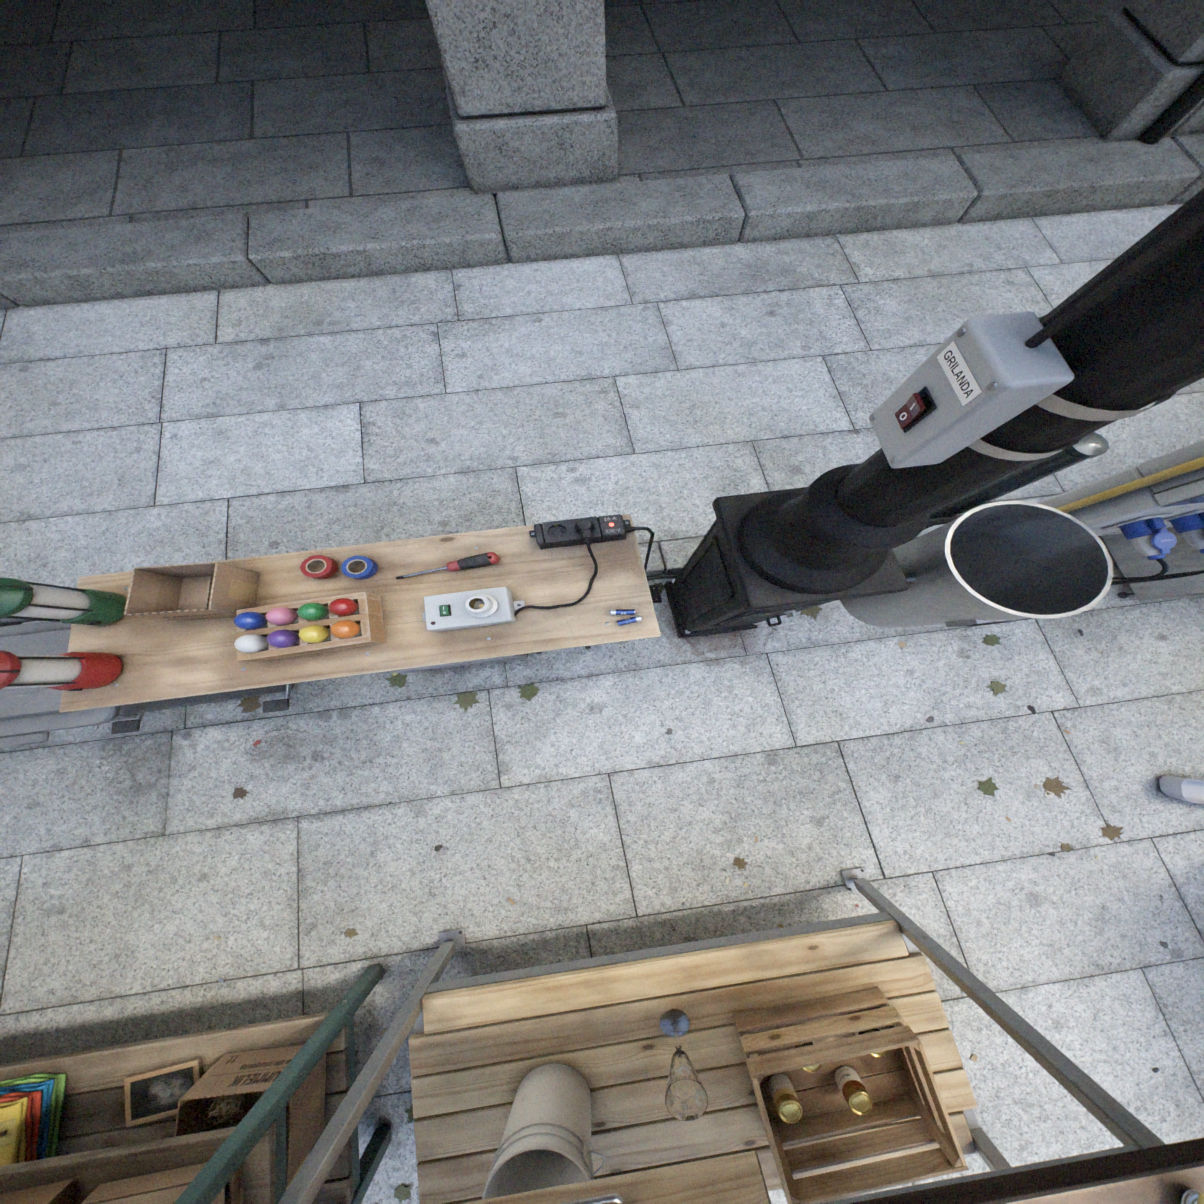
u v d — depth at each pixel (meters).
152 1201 0.800
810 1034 0.982
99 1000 1.277
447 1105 1.015
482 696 1.529
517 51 1.526
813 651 1.583
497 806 1.429
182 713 1.508
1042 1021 1.273
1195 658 1.582
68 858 1.379
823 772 1.465
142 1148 0.865
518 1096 0.983
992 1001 0.859
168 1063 1.087
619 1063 1.039
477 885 1.365
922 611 0.937
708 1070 1.039
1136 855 1.398
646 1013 1.067
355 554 0.840
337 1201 1.016
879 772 1.465
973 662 1.574
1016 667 1.570
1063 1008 1.283
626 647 1.582
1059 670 1.568
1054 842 1.407
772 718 1.514
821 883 1.371
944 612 0.888
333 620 0.753
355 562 0.824
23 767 1.456
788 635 1.599
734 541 0.751
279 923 1.332
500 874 1.374
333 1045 1.099
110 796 1.432
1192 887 1.373
